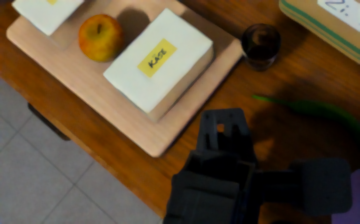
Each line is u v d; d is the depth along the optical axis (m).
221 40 0.561
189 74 0.514
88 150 0.566
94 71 0.579
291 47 0.559
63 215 1.461
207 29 0.570
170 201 0.283
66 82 0.581
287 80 0.546
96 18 0.536
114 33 0.527
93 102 0.564
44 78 0.608
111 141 0.560
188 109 0.538
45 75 0.609
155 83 0.503
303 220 0.490
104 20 0.534
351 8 0.456
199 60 0.510
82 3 0.562
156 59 0.513
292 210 0.495
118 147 0.556
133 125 0.544
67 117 0.582
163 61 0.510
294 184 0.351
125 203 1.438
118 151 0.554
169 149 0.543
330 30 0.522
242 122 0.396
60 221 1.456
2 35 0.644
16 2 0.576
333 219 0.484
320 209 0.342
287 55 0.557
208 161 0.333
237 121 0.398
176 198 0.284
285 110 0.534
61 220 1.457
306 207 0.340
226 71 0.547
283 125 0.528
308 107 0.511
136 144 0.553
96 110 0.563
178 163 0.536
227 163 0.329
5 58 0.630
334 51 0.547
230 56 0.552
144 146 0.533
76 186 1.486
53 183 1.504
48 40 0.607
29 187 1.515
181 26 0.521
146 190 0.532
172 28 0.522
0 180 1.542
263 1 0.588
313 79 0.540
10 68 0.623
